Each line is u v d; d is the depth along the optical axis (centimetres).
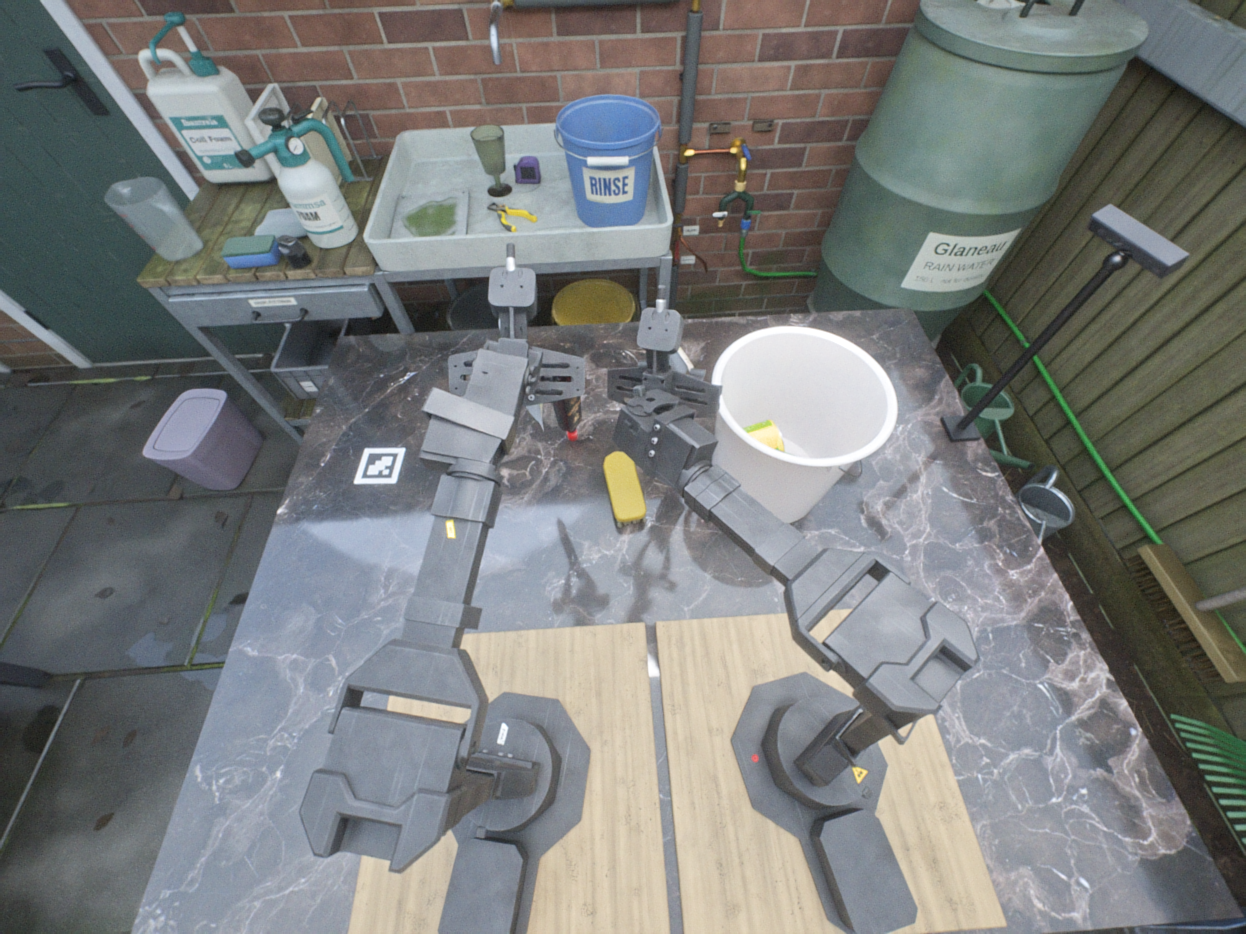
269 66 135.3
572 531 93.5
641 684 77.7
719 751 72.7
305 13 127.1
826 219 185.6
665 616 84.9
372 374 115.2
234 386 209.7
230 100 124.6
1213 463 125.8
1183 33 119.5
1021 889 65.5
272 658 81.9
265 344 215.1
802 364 89.1
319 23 128.7
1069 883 65.7
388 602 86.7
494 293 51.5
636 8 131.0
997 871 66.5
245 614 85.8
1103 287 149.6
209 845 68.8
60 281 183.4
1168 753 135.5
